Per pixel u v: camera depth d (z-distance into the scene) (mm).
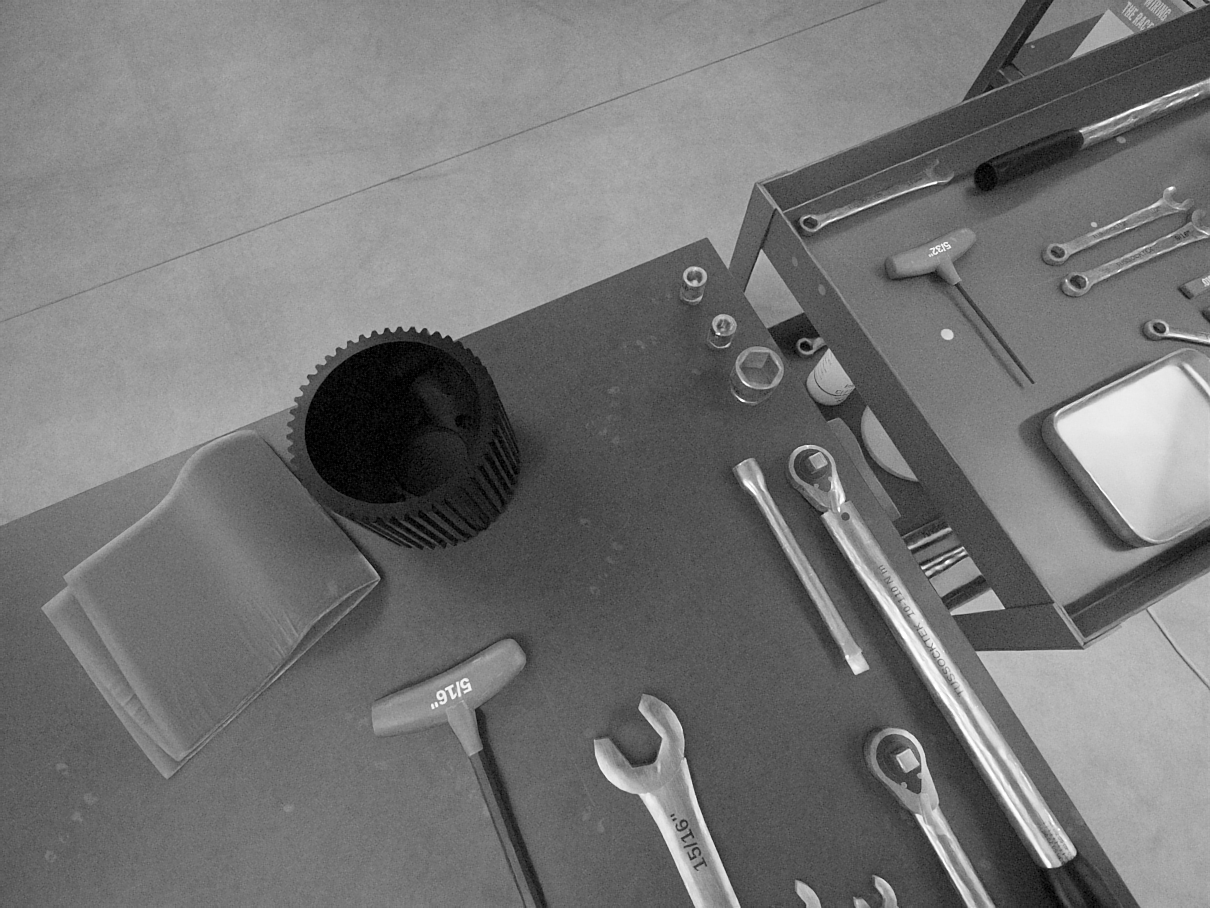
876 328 573
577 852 349
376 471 414
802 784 361
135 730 369
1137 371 533
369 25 1841
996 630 507
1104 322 574
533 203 1616
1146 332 567
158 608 390
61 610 391
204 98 1744
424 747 368
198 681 376
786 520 414
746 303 471
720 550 407
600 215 1603
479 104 1733
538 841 351
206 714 370
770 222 569
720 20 1844
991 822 354
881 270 594
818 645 387
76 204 1619
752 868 347
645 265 483
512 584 400
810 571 390
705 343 460
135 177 1649
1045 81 625
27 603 397
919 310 579
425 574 403
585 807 357
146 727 368
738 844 351
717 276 480
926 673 365
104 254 1565
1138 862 1113
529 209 1610
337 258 1559
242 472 399
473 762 355
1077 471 511
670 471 426
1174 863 1113
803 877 345
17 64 1790
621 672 382
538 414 441
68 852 350
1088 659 1231
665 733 362
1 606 396
